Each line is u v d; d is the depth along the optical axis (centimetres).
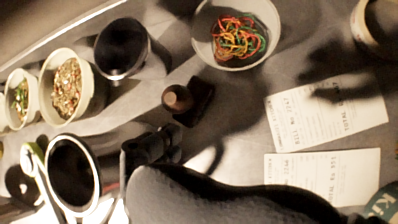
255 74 25.8
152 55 23.2
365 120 21.0
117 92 32.5
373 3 20.6
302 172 23.3
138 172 8.6
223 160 26.8
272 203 6.4
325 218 5.7
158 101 30.1
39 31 27.0
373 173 20.3
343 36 22.1
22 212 38.0
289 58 24.4
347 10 21.8
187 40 28.9
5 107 34.7
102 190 17.6
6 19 21.4
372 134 20.7
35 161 35.6
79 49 34.2
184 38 29.0
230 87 26.8
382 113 20.3
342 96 22.0
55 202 36.8
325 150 22.7
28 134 41.4
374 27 20.6
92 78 28.8
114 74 23.7
